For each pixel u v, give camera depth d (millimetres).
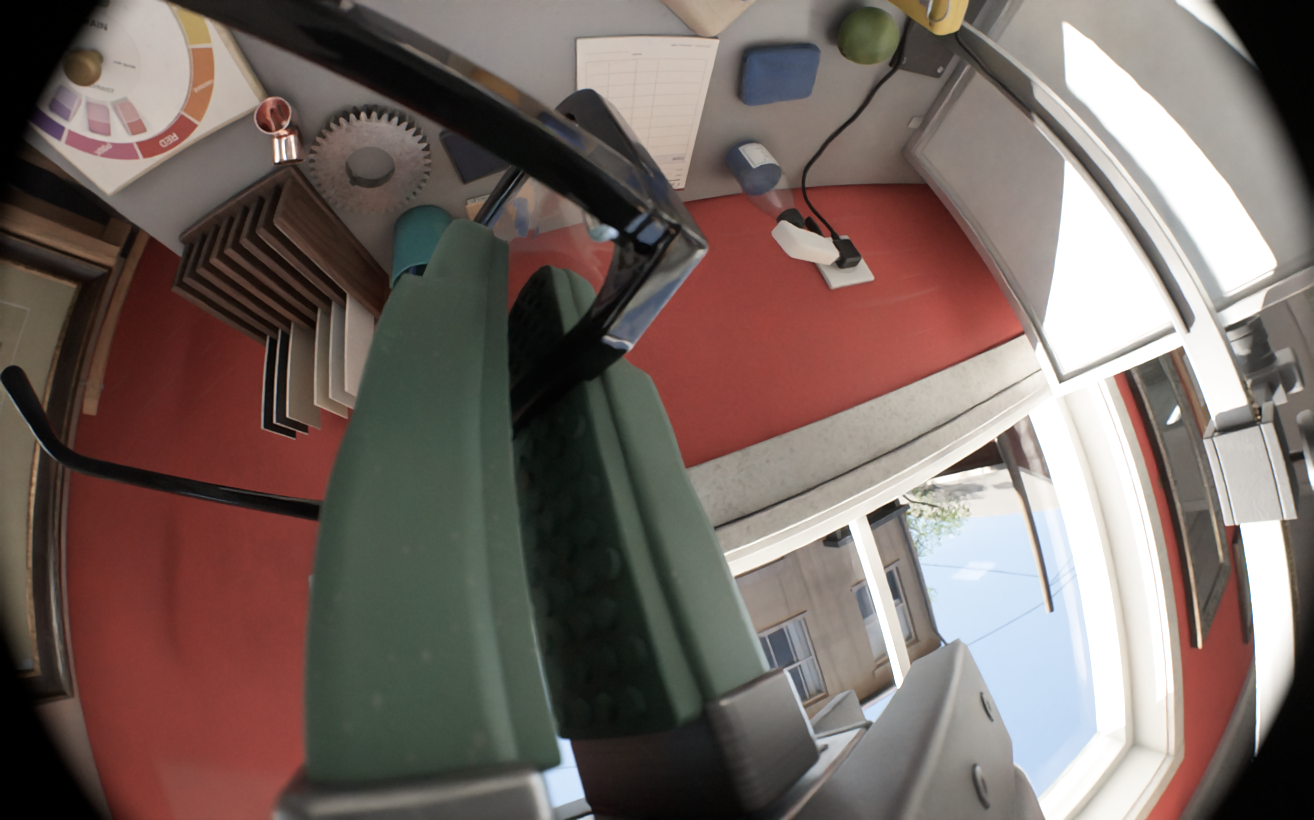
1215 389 129
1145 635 368
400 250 327
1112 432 465
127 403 358
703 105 342
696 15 229
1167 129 127
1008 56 206
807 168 479
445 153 302
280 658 293
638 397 51
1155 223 148
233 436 369
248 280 241
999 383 445
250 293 261
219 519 333
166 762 188
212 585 304
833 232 479
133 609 258
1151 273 166
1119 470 456
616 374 50
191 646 268
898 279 498
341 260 307
